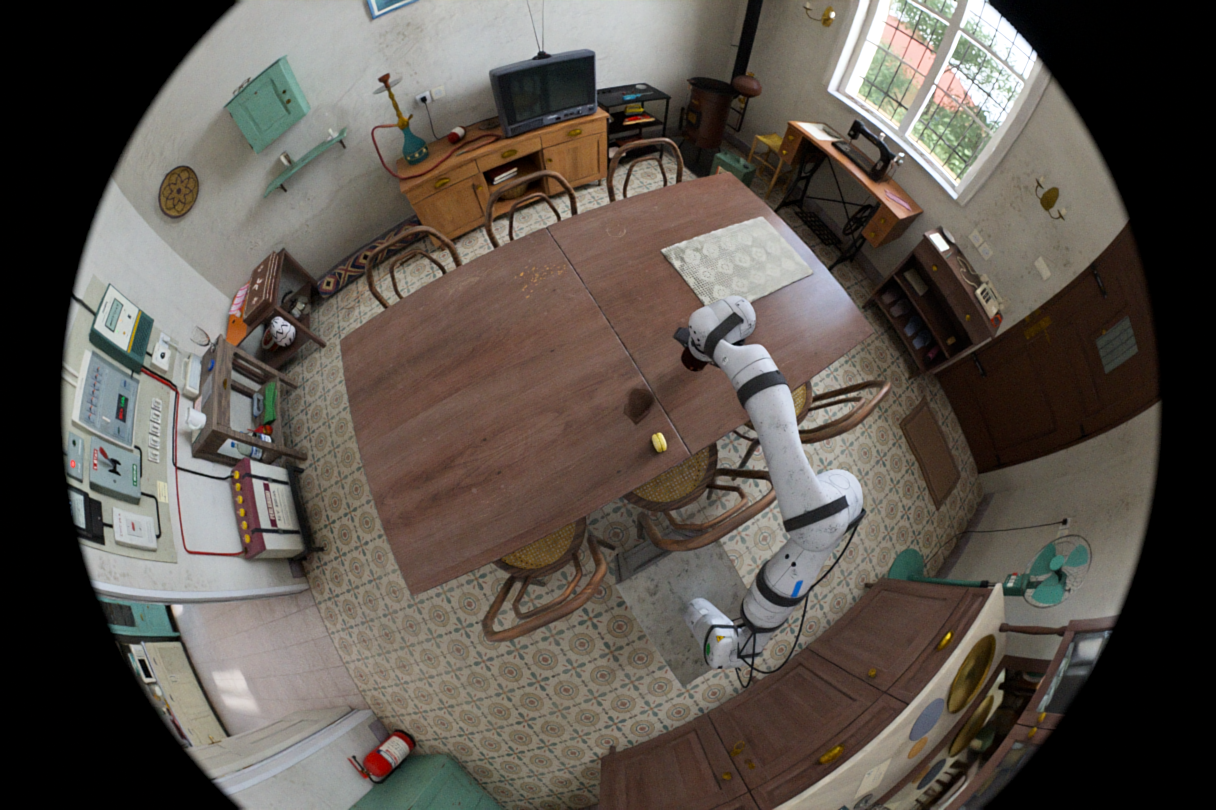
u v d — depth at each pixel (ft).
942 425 5.387
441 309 3.205
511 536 2.568
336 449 5.219
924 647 2.098
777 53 4.402
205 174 1.766
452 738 3.613
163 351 1.997
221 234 3.085
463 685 4.036
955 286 3.620
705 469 3.720
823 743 1.853
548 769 3.505
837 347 3.100
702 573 2.890
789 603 1.382
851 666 2.804
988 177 2.259
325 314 6.168
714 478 3.978
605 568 2.520
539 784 3.347
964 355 4.689
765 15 3.632
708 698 4.022
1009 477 3.951
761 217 3.617
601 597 4.612
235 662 3.113
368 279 3.236
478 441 2.800
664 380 2.970
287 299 5.832
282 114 2.166
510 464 2.745
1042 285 2.123
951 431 5.339
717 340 1.525
